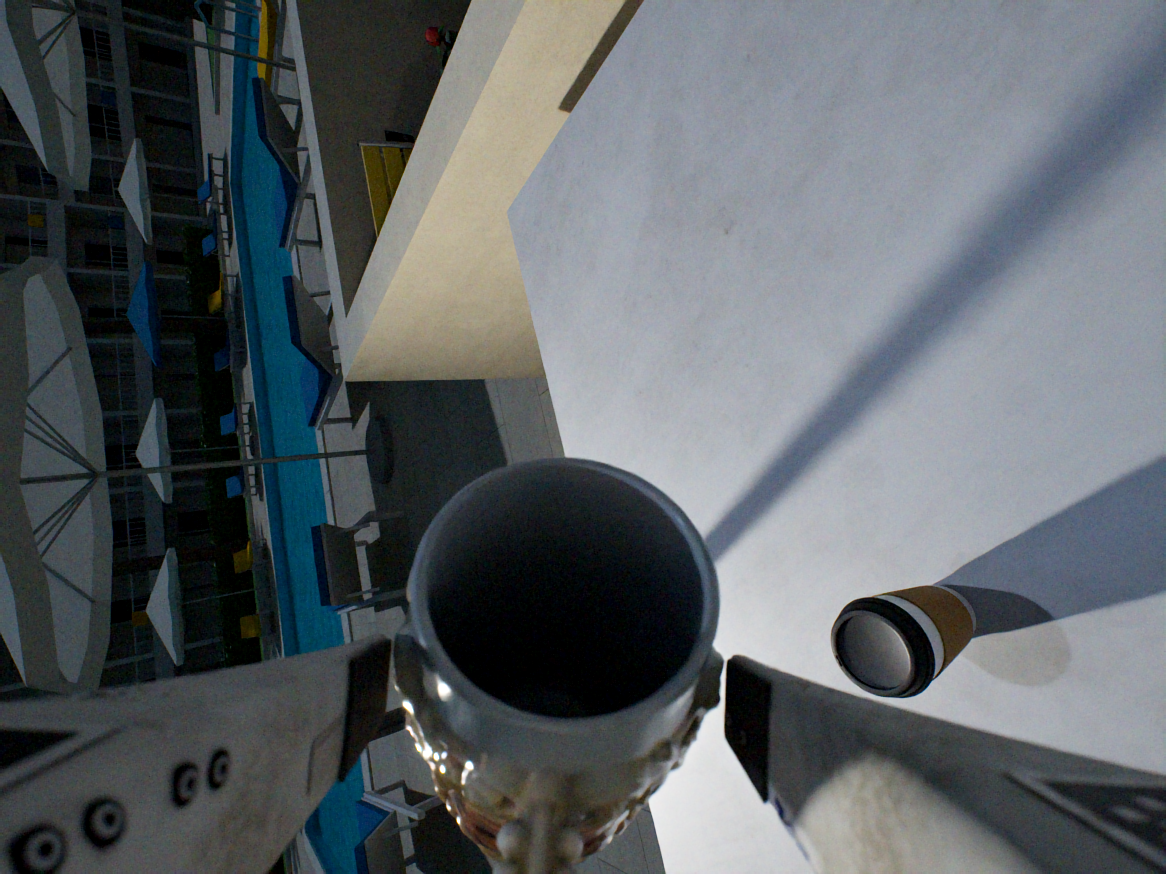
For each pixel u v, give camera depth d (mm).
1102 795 55
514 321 1738
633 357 721
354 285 1840
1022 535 392
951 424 423
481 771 103
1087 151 349
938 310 425
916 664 355
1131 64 331
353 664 100
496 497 133
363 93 2093
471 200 1151
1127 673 352
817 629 530
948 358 422
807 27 494
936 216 421
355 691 100
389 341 1673
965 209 406
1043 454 379
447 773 112
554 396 885
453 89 994
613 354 754
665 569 138
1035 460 383
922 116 424
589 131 761
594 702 217
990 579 410
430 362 1891
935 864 57
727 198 579
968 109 399
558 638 204
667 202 650
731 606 616
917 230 433
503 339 1849
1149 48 324
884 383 462
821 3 482
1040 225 371
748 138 553
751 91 546
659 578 143
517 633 197
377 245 1444
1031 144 372
